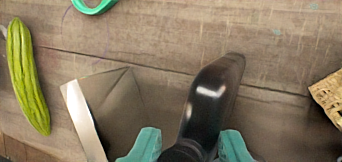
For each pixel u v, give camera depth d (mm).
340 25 181
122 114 233
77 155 351
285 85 207
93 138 198
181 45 242
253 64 215
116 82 240
